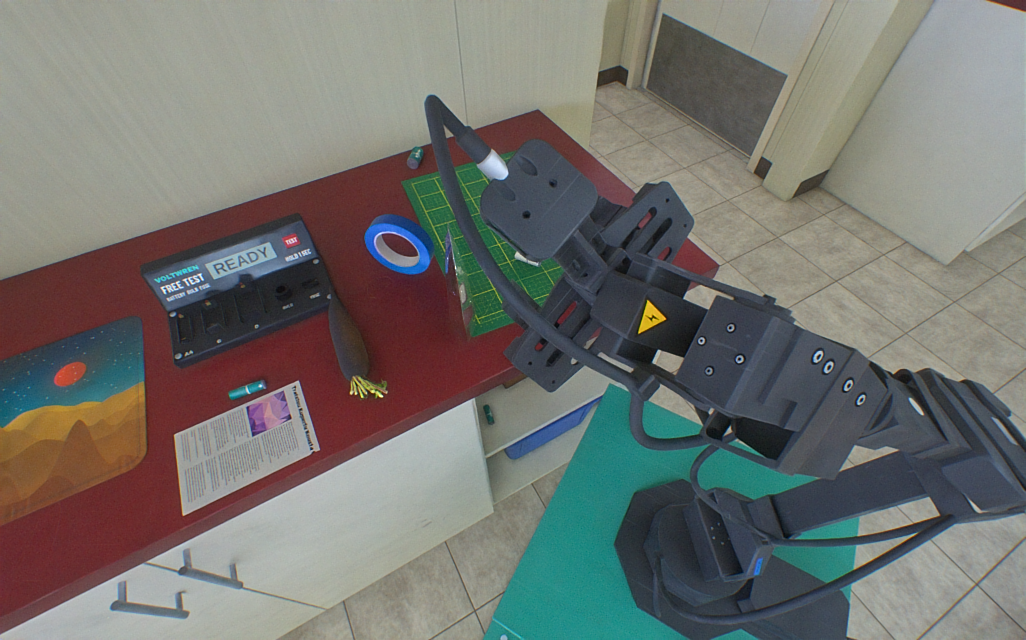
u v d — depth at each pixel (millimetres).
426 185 979
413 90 976
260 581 855
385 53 898
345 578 1090
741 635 620
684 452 774
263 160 926
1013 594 1269
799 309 1882
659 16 2635
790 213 2238
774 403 195
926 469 357
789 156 2175
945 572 1305
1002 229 1949
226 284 780
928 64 1785
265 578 857
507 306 319
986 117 1700
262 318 746
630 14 2747
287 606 1027
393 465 786
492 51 1001
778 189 2295
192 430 654
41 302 807
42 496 601
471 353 722
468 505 1164
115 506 593
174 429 656
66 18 656
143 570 631
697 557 604
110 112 754
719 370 197
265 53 802
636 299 221
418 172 1013
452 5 896
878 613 1250
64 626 632
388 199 958
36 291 824
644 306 219
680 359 1751
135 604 623
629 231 284
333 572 1019
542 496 1457
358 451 654
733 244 2118
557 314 284
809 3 1935
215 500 594
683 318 232
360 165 1037
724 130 2558
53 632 629
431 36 917
